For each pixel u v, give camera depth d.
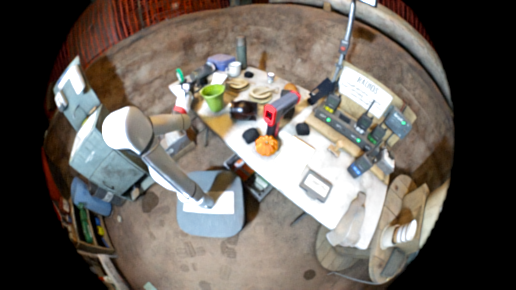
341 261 0.517
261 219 0.915
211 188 0.809
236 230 0.638
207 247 0.754
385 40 0.376
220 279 0.560
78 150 0.296
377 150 0.366
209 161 1.266
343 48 0.363
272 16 0.989
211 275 0.580
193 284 0.485
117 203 0.787
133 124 0.186
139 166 0.847
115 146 0.177
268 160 0.452
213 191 0.797
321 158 0.445
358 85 0.447
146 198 0.976
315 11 0.674
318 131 0.518
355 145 0.450
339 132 0.494
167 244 0.718
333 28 0.684
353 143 0.457
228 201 0.747
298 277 0.535
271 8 0.915
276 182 0.403
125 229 0.690
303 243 0.746
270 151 0.425
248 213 0.951
